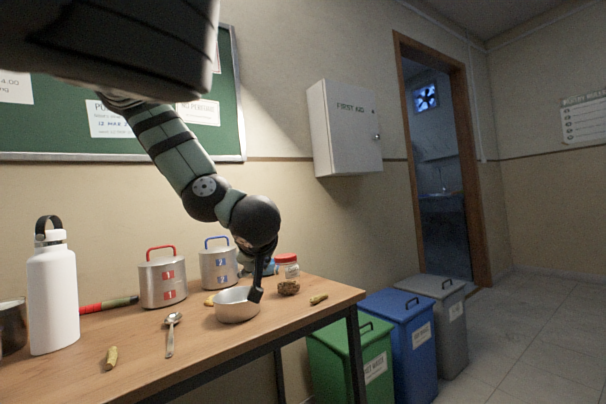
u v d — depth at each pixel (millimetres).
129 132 872
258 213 318
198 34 146
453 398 1210
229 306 567
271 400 1092
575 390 1201
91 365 466
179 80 146
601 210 2249
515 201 2721
